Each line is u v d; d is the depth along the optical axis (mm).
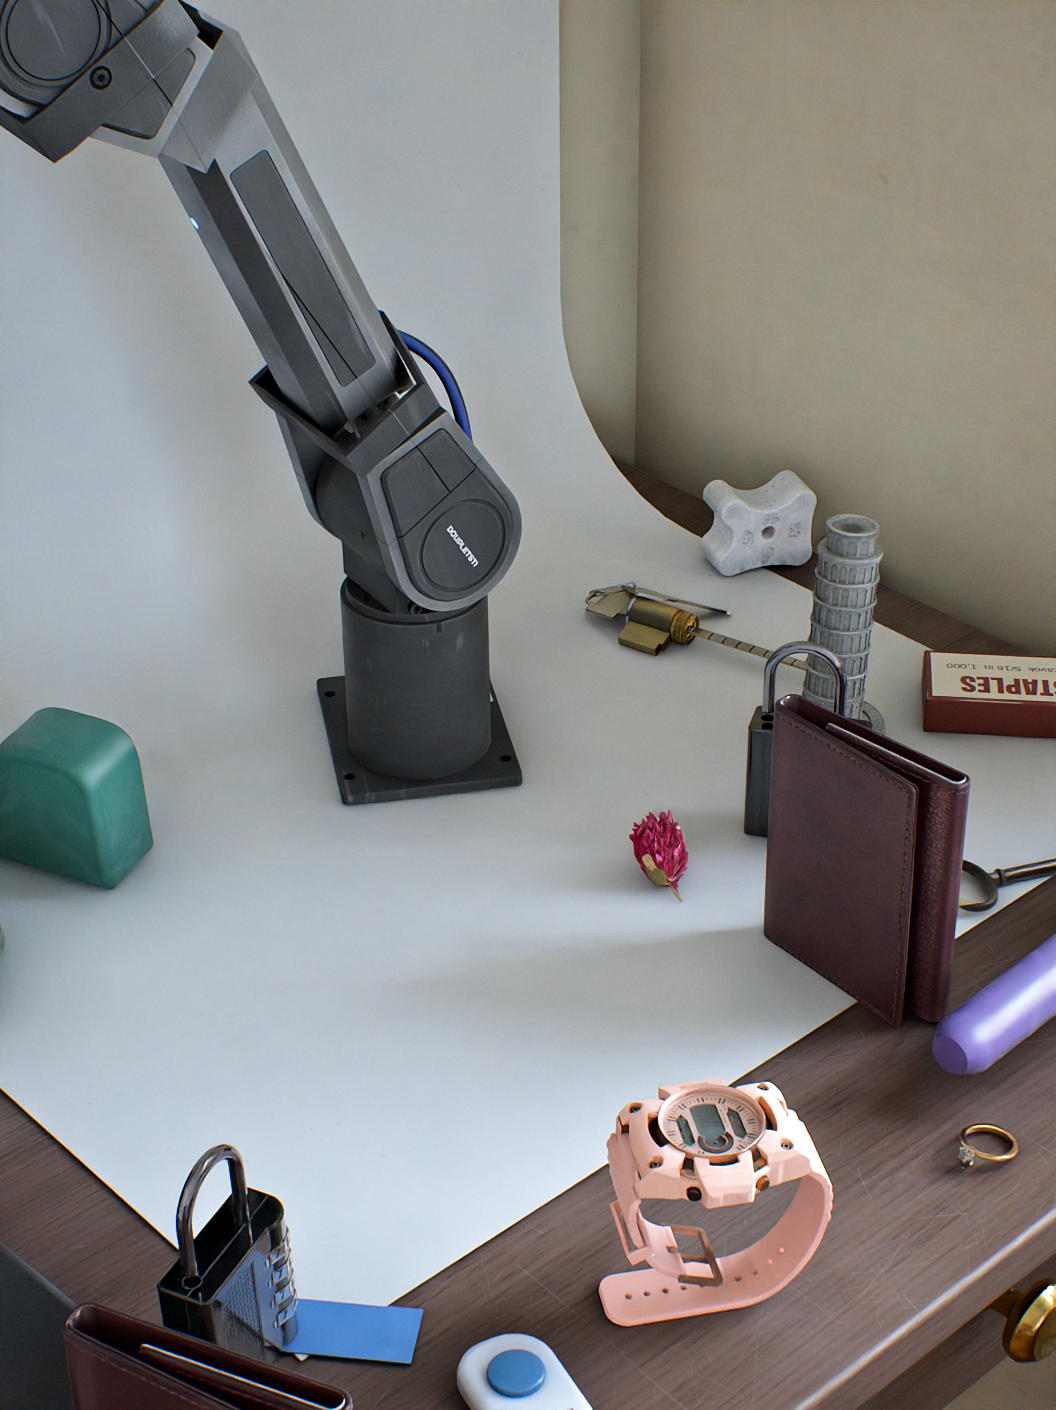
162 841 1065
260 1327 799
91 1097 926
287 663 1178
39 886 1039
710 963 990
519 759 1117
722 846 1058
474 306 1266
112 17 839
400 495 997
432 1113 916
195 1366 669
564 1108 918
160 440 1161
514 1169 891
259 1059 943
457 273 1249
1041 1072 934
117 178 1088
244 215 922
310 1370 813
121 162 1086
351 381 982
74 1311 686
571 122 1288
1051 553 1215
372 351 981
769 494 1256
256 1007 970
